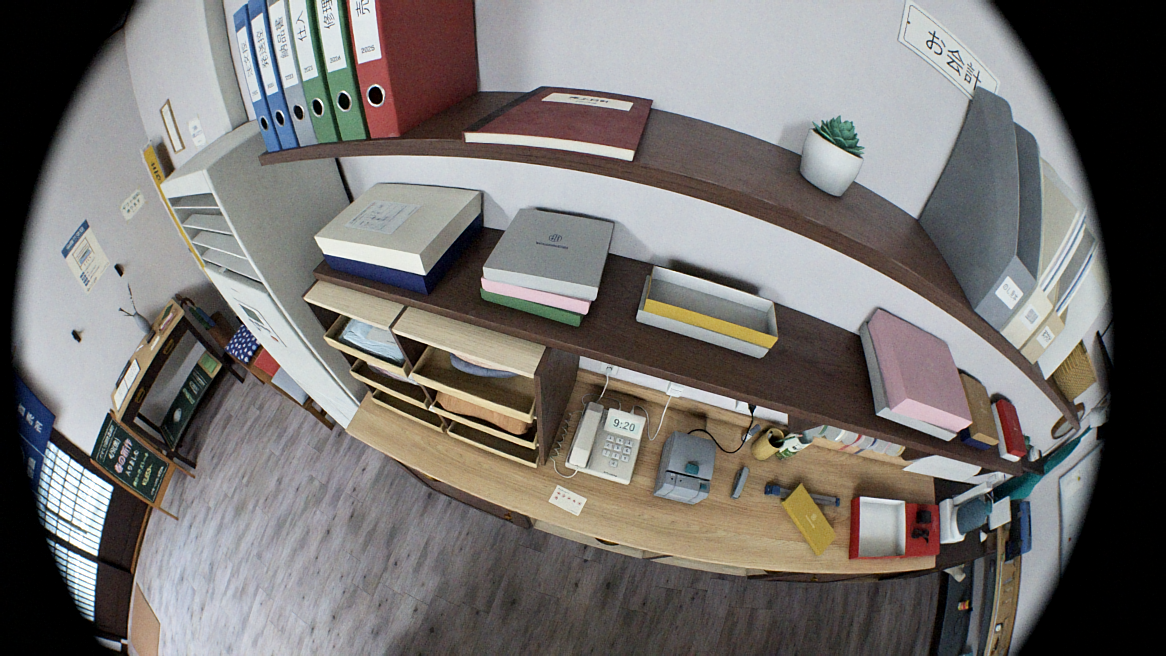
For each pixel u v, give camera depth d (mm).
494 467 944
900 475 866
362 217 620
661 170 298
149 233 1043
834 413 491
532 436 824
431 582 1403
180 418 1420
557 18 366
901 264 248
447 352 766
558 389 792
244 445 1696
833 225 269
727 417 1017
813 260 542
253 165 453
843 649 996
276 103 325
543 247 569
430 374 730
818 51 267
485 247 711
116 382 889
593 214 653
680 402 1034
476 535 1582
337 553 1413
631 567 1503
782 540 795
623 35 367
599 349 561
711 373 539
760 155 363
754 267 612
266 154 407
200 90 497
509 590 1416
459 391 675
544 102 382
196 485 1413
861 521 787
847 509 824
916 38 143
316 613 1162
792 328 608
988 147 140
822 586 1307
